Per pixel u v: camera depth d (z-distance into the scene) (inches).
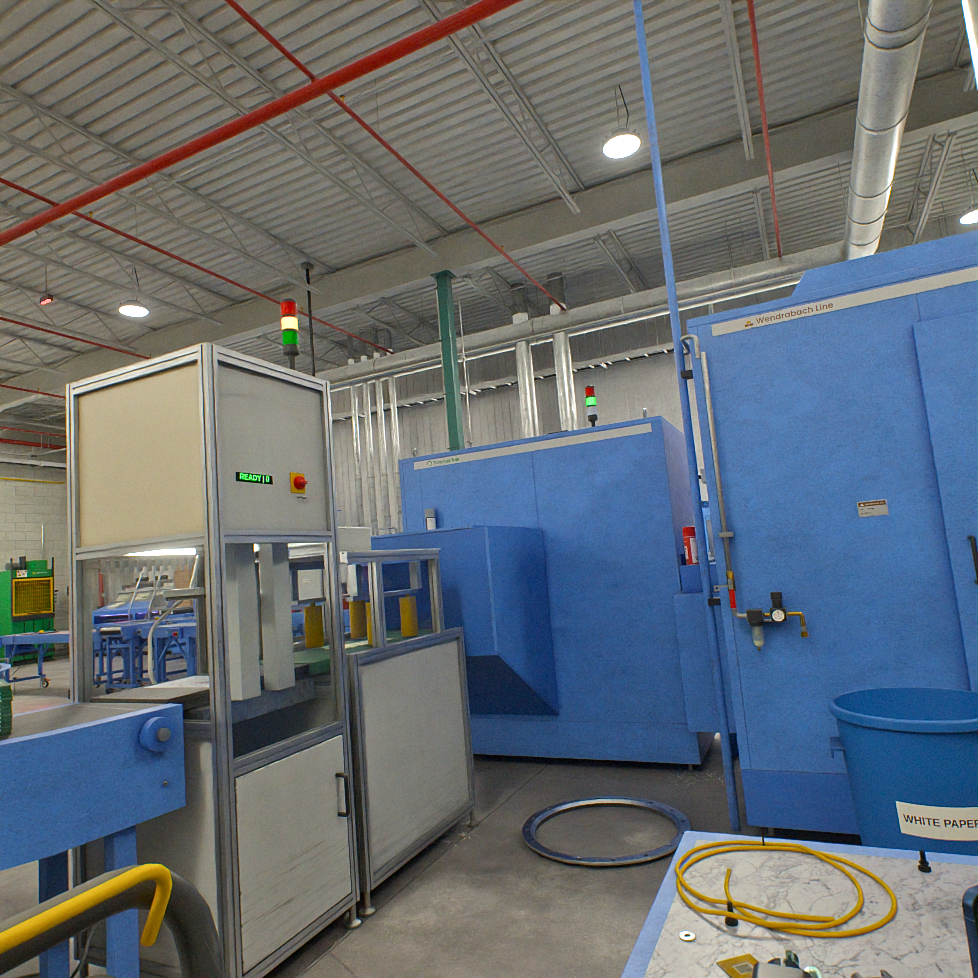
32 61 210.93
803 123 270.60
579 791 137.83
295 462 93.22
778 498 107.53
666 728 143.12
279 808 81.83
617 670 148.44
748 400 110.45
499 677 139.06
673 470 153.69
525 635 141.75
